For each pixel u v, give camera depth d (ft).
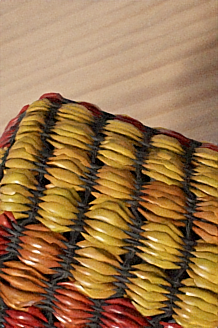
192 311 0.245
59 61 0.768
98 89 0.772
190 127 0.767
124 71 0.755
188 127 0.768
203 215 0.261
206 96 0.746
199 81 0.740
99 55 0.753
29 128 0.277
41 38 0.760
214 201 0.266
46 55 0.768
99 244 0.252
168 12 0.713
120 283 0.250
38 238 0.250
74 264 0.251
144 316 0.249
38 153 0.268
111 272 0.249
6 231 0.252
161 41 0.729
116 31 0.736
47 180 0.267
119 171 0.268
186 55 0.730
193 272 0.251
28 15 0.751
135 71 0.752
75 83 0.776
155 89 0.756
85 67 0.764
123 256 0.256
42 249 0.249
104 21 0.734
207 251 0.253
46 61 0.772
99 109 0.316
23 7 0.749
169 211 0.260
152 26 0.724
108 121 0.300
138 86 0.759
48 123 0.283
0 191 0.260
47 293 0.252
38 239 0.250
